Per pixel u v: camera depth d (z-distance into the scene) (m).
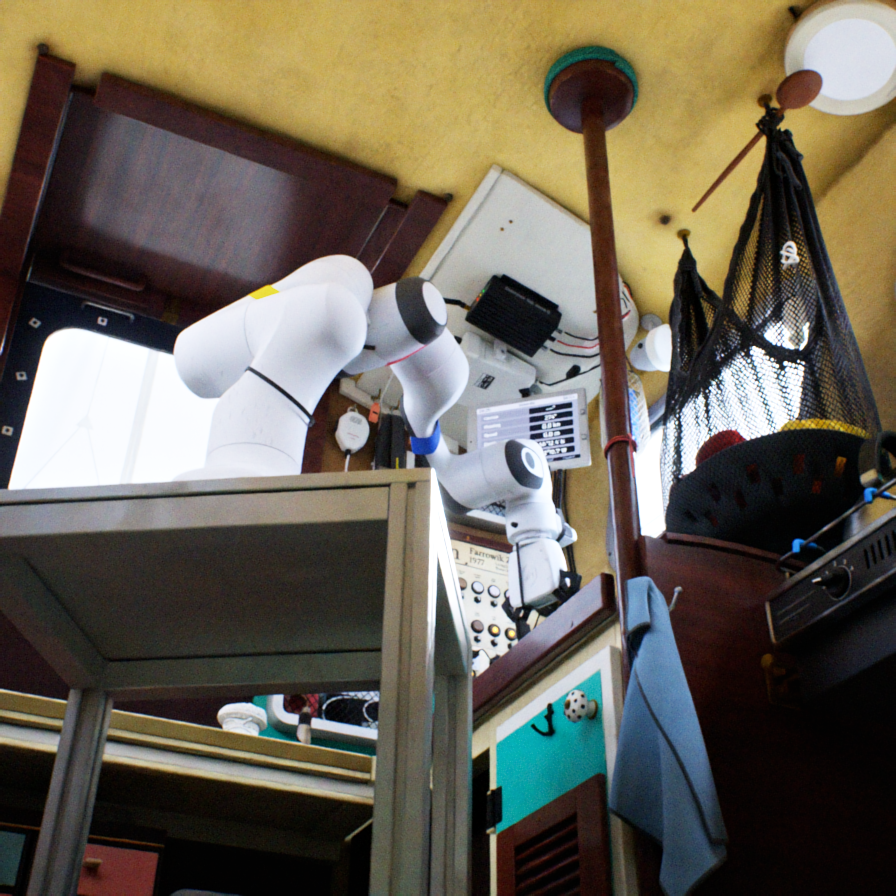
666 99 1.952
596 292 1.688
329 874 2.021
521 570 2.042
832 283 1.705
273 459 1.336
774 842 1.278
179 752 1.702
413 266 2.327
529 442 2.127
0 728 1.609
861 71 1.815
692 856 1.126
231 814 1.930
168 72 1.990
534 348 2.340
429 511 1.098
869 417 1.696
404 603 1.053
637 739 1.268
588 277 2.233
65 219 2.368
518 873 1.438
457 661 1.348
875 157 1.912
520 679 1.590
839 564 1.295
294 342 1.412
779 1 1.794
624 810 1.231
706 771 1.193
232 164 2.250
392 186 2.147
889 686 1.276
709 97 1.934
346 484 1.125
